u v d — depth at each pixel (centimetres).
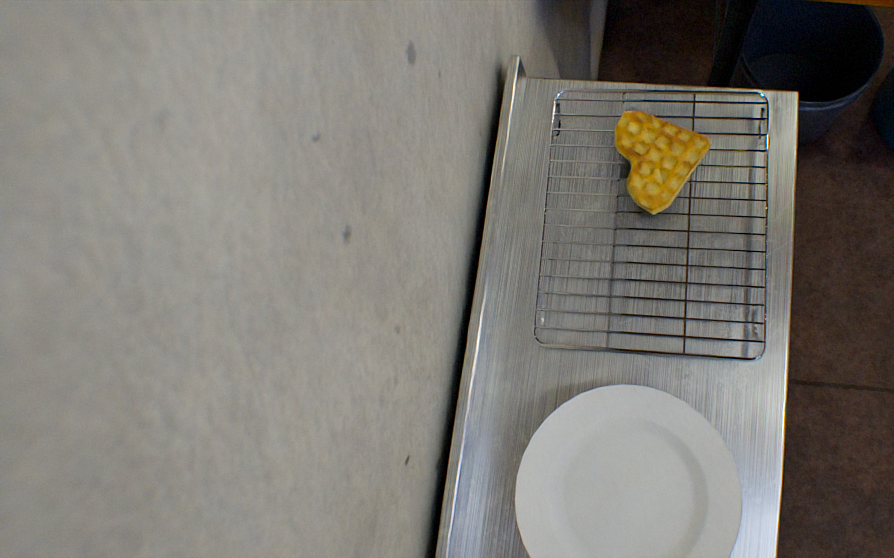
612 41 148.0
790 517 121.0
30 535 17.0
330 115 30.3
